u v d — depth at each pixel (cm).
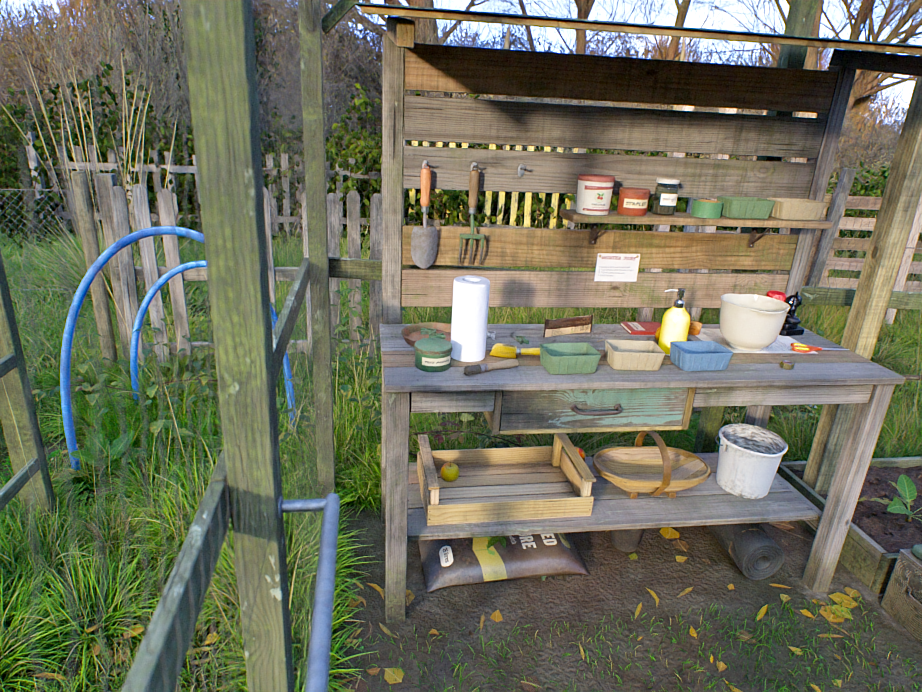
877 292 213.1
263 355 77.1
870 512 234.1
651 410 174.5
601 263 206.8
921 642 189.0
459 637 183.3
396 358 174.9
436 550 211.1
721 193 204.1
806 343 204.8
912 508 237.3
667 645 184.1
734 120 196.0
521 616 192.2
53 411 301.7
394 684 167.1
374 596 197.3
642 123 192.3
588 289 209.7
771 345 200.9
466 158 188.6
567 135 190.4
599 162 194.8
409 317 447.5
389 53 175.3
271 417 81.1
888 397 183.4
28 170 628.0
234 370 77.3
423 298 202.6
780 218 198.4
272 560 88.1
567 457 217.2
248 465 82.2
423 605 194.6
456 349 174.9
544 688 168.1
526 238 200.3
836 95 197.8
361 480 242.4
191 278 322.2
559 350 176.6
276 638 93.2
